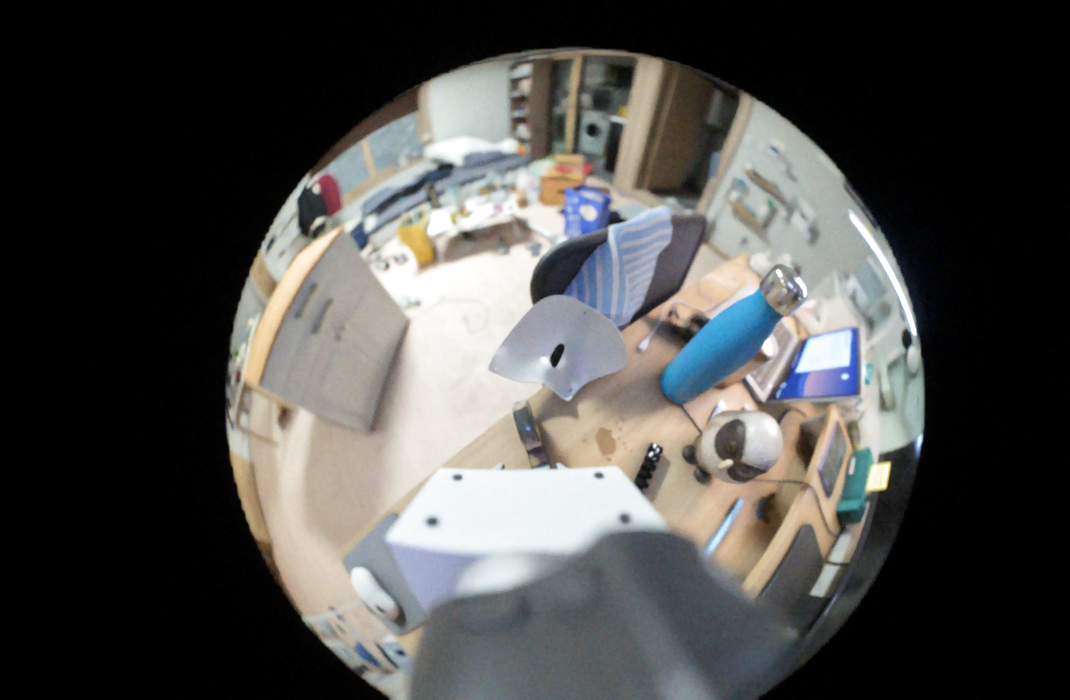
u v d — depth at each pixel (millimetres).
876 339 249
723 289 481
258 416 792
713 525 307
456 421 1050
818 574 165
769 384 382
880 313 310
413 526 70
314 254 420
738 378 331
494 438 331
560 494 109
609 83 1213
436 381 1106
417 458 973
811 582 162
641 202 1888
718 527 306
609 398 364
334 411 702
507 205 1270
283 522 598
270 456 742
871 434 256
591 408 356
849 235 471
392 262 1405
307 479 808
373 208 1276
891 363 212
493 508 92
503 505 96
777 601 160
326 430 940
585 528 84
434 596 66
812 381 289
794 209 791
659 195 2049
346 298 669
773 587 170
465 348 1177
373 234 1321
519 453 327
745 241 1377
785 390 338
